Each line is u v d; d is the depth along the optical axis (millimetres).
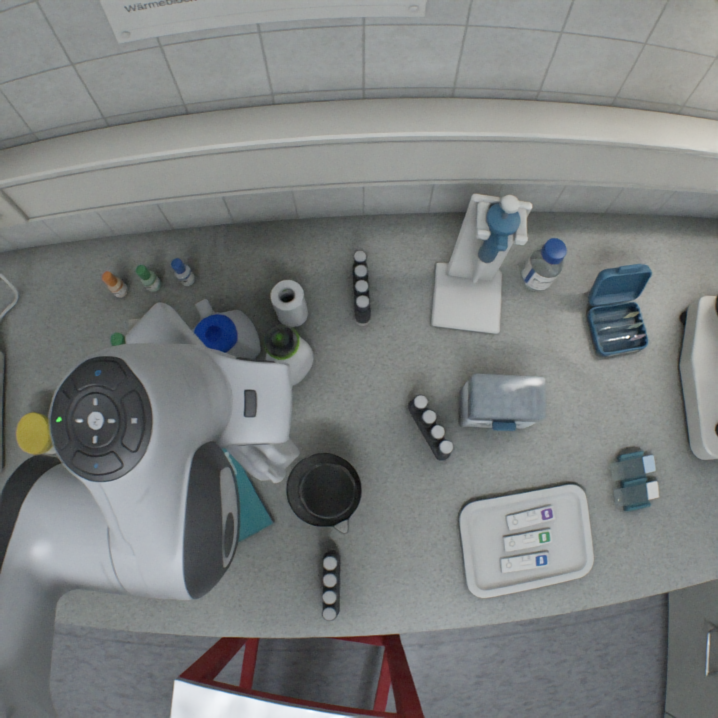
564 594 729
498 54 532
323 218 878
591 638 1512
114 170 606
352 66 551
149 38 477
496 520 757
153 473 309
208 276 855
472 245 733
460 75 568
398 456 784
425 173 668
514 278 850
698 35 466
